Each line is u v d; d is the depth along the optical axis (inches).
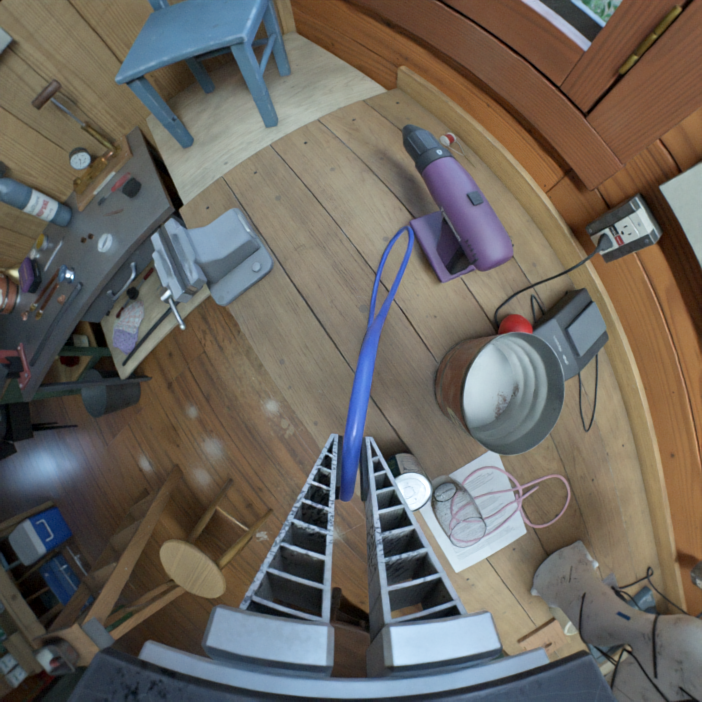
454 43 11.04
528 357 15.88
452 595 1.98
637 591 18.26
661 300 11.36
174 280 14.87
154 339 45.89
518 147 15.41
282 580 2.15
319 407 19.54
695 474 12.10
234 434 55.54
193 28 10.20
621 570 18.45
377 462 4.42
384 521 3.30
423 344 19.39
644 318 13.54
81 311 22.41
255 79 14.68
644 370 15.45
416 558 2.61
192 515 55.80
